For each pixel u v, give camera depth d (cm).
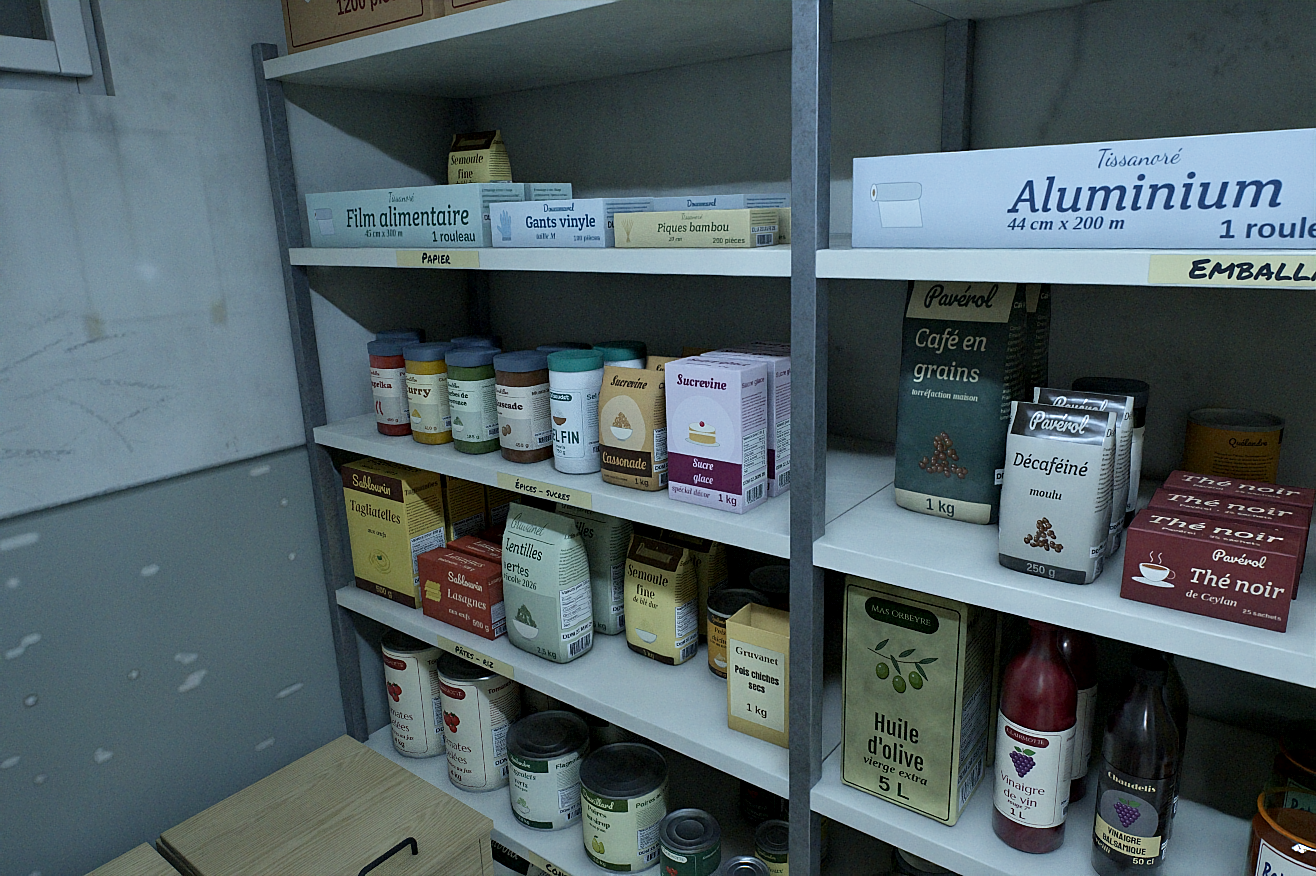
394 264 141.5
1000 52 122.5
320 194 155.3
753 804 156.3
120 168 140.6
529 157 182.0
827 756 119.1
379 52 132.4
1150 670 88.6
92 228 138.6
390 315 184.0
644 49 136.2
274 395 166.0
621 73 159.7
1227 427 103.4
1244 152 72.6
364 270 177.8
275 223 161.9
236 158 154.8
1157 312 117.6
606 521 149.6
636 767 151.7
